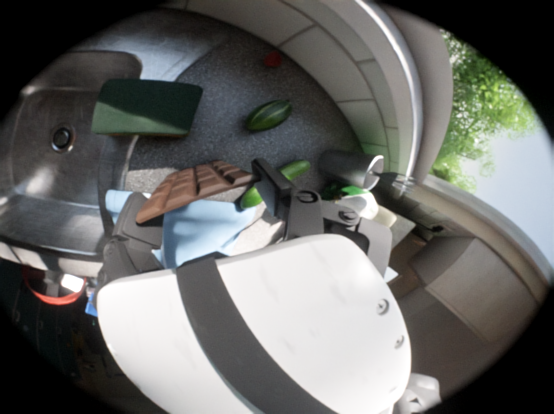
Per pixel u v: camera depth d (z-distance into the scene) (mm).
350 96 104
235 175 66
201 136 112
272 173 57
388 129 136
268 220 279
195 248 220
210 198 177
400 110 68
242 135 134
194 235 199
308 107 134
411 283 1278
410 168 200
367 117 137
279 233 340
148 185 116
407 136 105
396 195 372
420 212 391
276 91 100
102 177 73
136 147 81
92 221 137
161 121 62
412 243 1510
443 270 211
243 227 247
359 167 161
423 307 639
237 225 228
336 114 160
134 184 105
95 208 161
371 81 54
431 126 87
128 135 65
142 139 79
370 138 197
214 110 95
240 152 151
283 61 59
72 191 101
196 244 214
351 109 136
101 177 72
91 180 128
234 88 80
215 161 128
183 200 52
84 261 88
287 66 67
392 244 435
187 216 156
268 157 175
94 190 144
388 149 197
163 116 60
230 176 67
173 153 110
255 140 147
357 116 148
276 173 57
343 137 210
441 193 238
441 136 87
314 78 90
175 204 51
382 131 151
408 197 358
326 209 53
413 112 58
